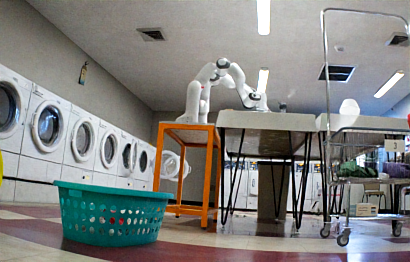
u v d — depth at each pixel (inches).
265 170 160.89
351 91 233.08
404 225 112.57
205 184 92.44
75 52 190.78
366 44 159.21
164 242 59.36
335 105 271.65
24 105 101.06
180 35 174.34
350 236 81.24
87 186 46.68
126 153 205.08
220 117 96.59
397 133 85.62
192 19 156.46
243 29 162.11
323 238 77.63
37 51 153.91
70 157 131.49
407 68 178.56
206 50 190.91
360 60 179.43
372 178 64.08
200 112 124.17
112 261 38.12
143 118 314.82
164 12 151.35
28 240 41.32
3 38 127.52
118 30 171.75
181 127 97.33
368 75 199.24
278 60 195.12
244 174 265.77
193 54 197.96
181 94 280.56
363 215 67.78
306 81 224.33
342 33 152.48
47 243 42.10
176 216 125.96
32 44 149.17
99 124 156.77
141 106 308.25
